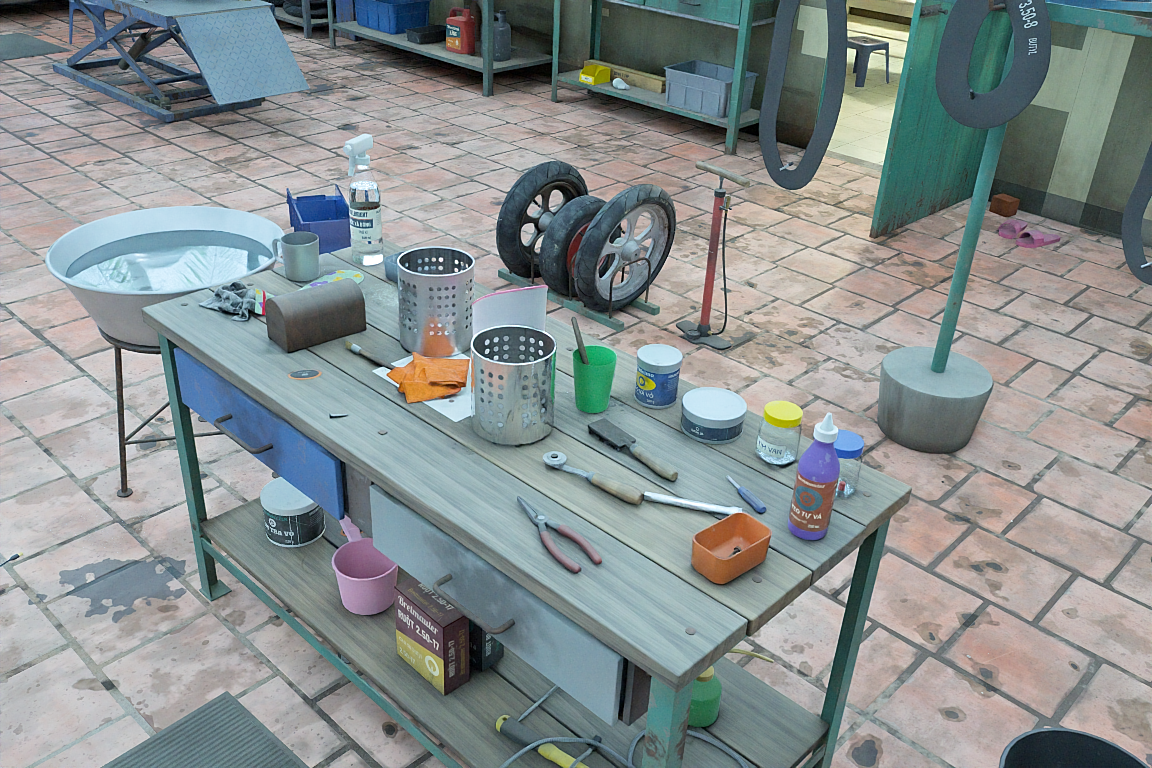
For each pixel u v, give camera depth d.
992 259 4.528
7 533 2.631
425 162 5.318
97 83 6.161
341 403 1.824
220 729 2.121
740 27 5.350
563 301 3.909
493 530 1.535
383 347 2.010
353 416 1.789
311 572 2.253
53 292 3.828
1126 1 4.348
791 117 5.803
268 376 1.894
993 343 3.824
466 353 2.003
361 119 5.927
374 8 7.172
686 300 4.021
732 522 1.517
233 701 2.187
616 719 1.452
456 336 1.968
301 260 2.223
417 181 5.062
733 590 1.443
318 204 4.529
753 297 4.072
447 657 1.923
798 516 1.534
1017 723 2.237
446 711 1.935
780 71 3.084
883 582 2.622
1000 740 2.195
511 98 6.468
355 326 2.044
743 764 1.851
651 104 5.923
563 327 2.118
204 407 2.068
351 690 2.232
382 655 2.050
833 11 2.908
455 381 1.865
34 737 2.088
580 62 6.742
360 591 2.102
